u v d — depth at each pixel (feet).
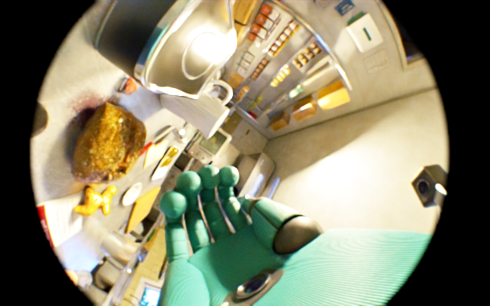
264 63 3.047
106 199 0.317
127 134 0.313
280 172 6.007
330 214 2.182
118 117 0.249
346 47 1.114
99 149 0.178
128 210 0.807
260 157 6.306
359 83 1.740
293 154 5.884
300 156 5.231
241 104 7.802
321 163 3.711
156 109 0.662
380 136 1.441
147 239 2.812
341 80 2.123
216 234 0.195
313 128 5.354
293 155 5.832
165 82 0.178
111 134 0.225
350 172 2.266
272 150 8.577
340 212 1.917
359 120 2.481
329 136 3.931
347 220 1.566
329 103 2.849
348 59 1.407
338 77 2.277
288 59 3.018
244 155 9.191
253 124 9.545
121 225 0.646
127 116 0.309
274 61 3.453
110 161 0.240
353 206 1.634
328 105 2.950
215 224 0.214
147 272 1.620
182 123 1.396
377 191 1.120
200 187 0.174
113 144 0.244
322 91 3.073
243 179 8.005
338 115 3.680
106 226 0.345
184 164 7.083
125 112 0.293
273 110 6.576
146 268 1.786
